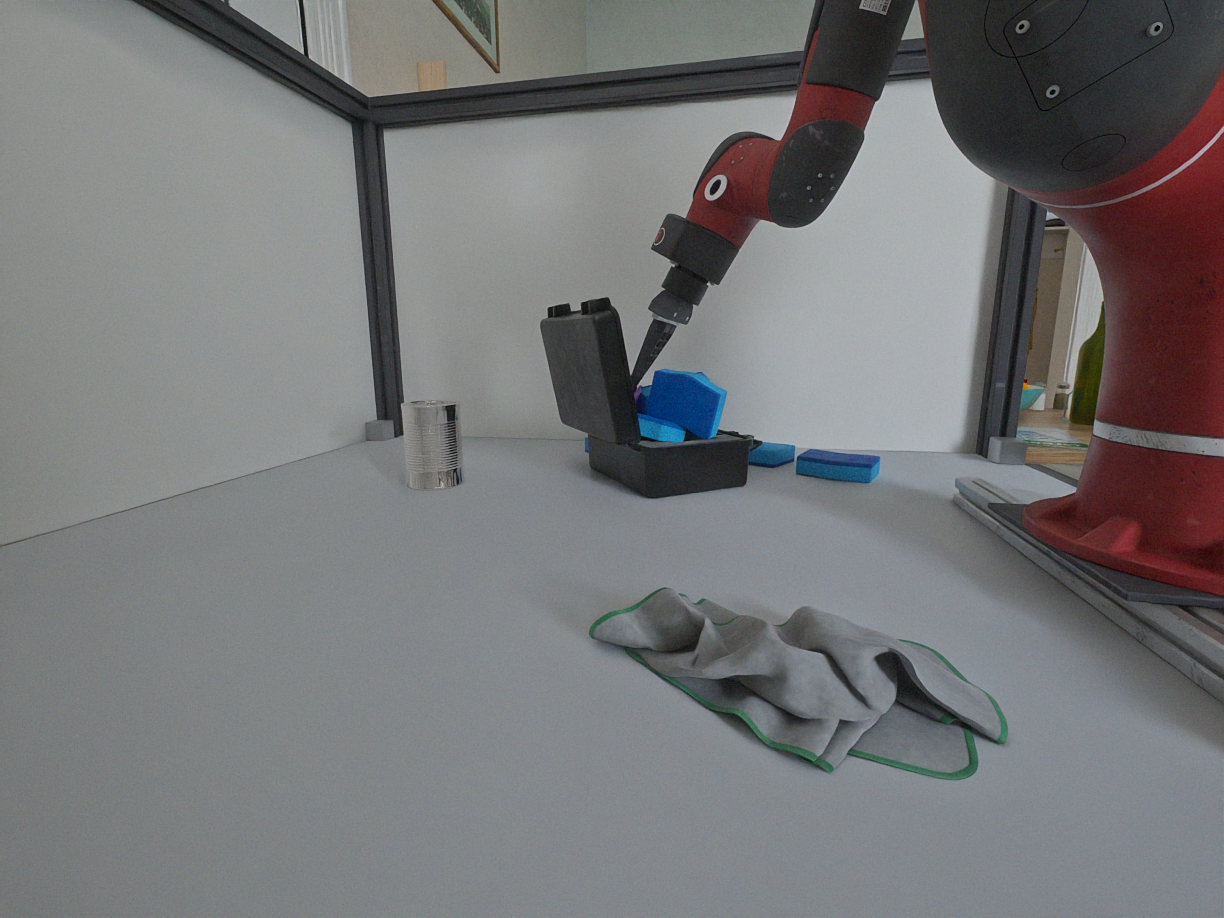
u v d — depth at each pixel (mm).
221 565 497
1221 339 361
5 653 360
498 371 1092
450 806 240
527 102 947
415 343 1117
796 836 225
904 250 905
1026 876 208
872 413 962
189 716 299
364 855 218
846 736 271
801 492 716
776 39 2828
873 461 765
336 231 992
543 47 2349
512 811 238
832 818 233
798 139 562
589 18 2986
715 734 283
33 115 560
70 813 238
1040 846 220
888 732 281
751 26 2840
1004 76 292
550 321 743
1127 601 375
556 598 431
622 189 979
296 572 481
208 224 750
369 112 1008
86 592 446
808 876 208
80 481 612
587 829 229
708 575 470
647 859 216
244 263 807
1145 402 396
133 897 202
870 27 510
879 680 289
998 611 406
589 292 1025
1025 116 295
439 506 666
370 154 1022
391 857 217
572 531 578
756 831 227
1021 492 709
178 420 719
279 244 868
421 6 1435
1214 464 367
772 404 995
